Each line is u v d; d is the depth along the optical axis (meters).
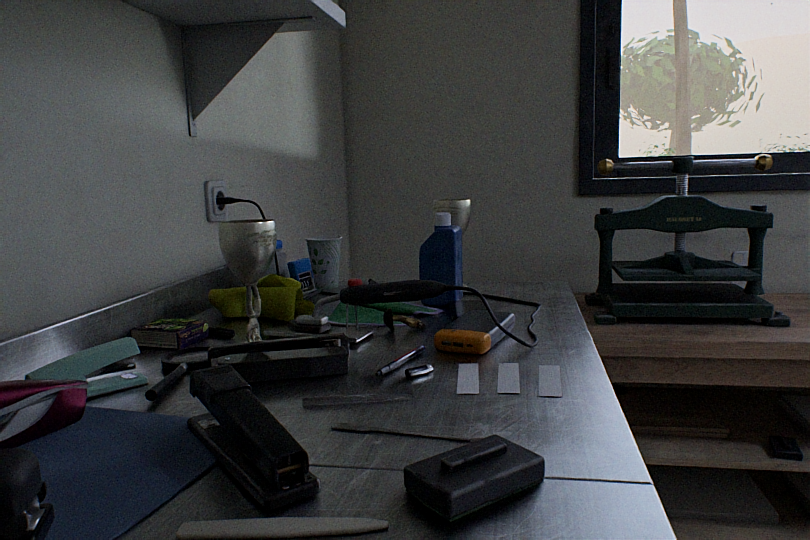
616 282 2.135
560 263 2.157
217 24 1.130
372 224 2.249
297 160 1.746
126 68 0.986
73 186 0.868
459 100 2.129
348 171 2.234
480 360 0.828
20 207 0.776
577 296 2.079
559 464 0.534
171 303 1.069
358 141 2.211
